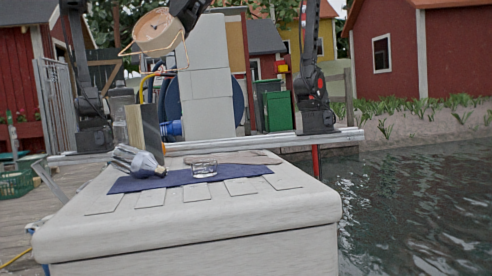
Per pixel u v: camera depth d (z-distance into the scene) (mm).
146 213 676
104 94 9151
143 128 1036
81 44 1366
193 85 1702
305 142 1271
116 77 9219
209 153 1312
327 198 695
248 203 684
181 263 680
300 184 775
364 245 2989
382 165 5713
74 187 3903
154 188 843
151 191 824
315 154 5011
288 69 6720
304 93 1265
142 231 652
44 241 631
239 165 1008
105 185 948
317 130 1276
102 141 1327
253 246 695
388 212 3677
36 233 637
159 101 2945
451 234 3039
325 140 1265
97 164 5310
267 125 6800
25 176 4027
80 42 1367
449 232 3081
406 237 3064
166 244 663
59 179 4436
